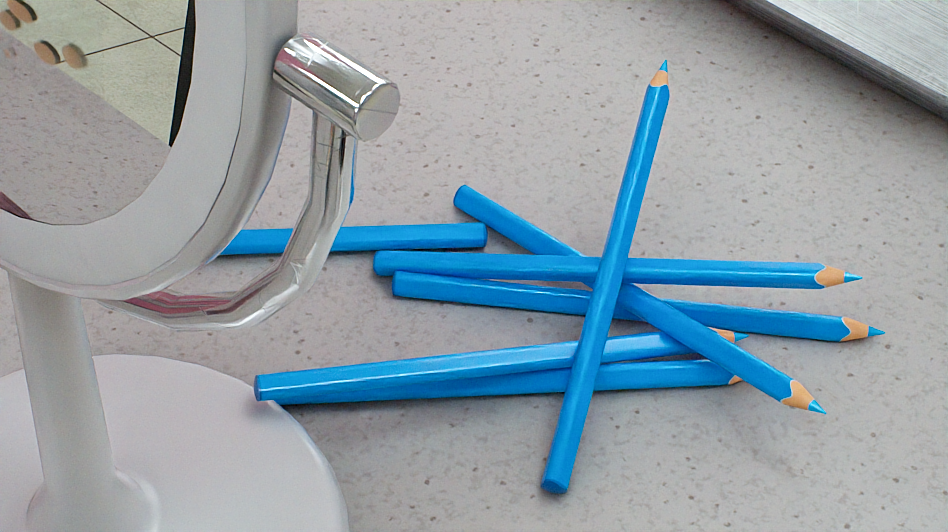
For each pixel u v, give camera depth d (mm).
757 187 836
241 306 530
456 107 870
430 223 822
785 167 844
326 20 910
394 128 861
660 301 766
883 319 786
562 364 753
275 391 727
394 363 739
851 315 788
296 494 706
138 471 708
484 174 842
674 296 795
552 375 756
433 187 837
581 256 778
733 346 746
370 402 758
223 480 708
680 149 852
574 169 844
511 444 744
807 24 873
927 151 851
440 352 775
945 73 881
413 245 807
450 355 745
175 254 511
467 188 823
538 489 730
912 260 808
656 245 814
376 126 452
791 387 729
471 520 721
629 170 779
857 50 860
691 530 718
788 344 777
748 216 825
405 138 857
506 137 857
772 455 741
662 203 830
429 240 806
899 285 798
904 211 827
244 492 705
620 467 737
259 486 707
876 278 801
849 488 730
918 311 789
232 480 708
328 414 754
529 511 723
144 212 512
